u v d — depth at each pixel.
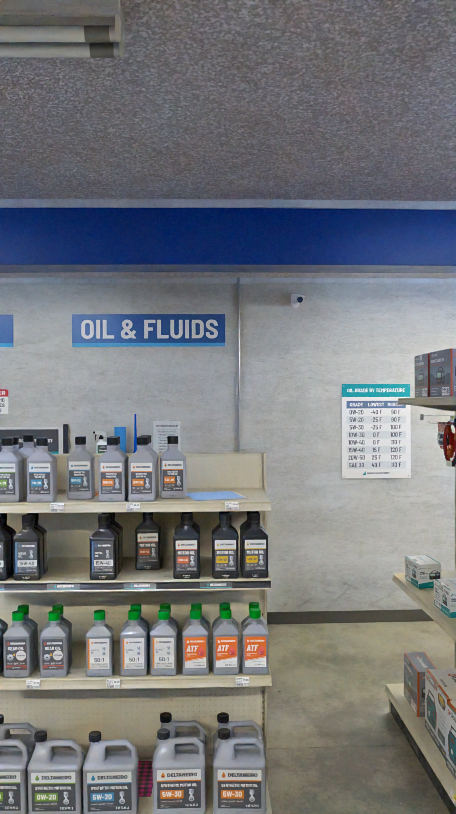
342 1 1.636
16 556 2.561
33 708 2.962
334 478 5.327
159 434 5.280
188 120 2.338
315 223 3.280
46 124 2.359
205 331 5.285
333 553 5.328
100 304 5.264
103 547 2.572
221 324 5.289
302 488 5.319
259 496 2.713
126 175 2.902
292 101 2.192
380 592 5.341
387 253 3.292
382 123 2.366
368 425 5.329
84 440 2.665
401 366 5.343
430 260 3.299
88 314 5.255
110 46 1.684
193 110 2.257
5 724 2.726
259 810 2.552
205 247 3.262
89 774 2.531
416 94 2.139
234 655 2.590
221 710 3.138
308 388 5.319
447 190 3.119
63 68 1.962
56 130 2.413
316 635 5.048
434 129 2.417
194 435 5.290
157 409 5.280
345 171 2.864
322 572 5.326
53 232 3.238
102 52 1.690
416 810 2.839
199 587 2.566
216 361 5.295
